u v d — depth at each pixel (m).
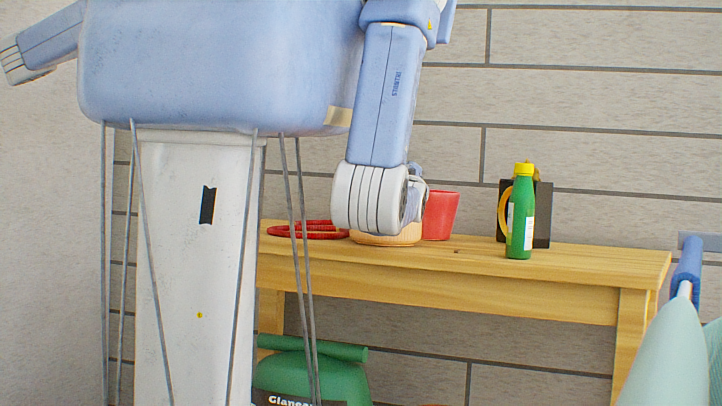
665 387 0.309
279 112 1.111
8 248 1.977
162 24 1.115
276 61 1.094
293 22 1.115
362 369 1.890
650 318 1.779
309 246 1.621
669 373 0.330
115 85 1.138
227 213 1.174
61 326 2.166
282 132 1.161
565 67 1.898
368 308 2.079
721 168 1.788
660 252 1.780
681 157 1.817
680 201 1.821
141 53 1.123
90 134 2.227
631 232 1.860
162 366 1.202
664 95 1.825
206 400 1.186
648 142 1.841
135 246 2.306
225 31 1.087
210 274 1.176
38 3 2.007
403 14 1.232
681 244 1.080
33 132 2.030
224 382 1.188
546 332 1.932
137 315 1.224
